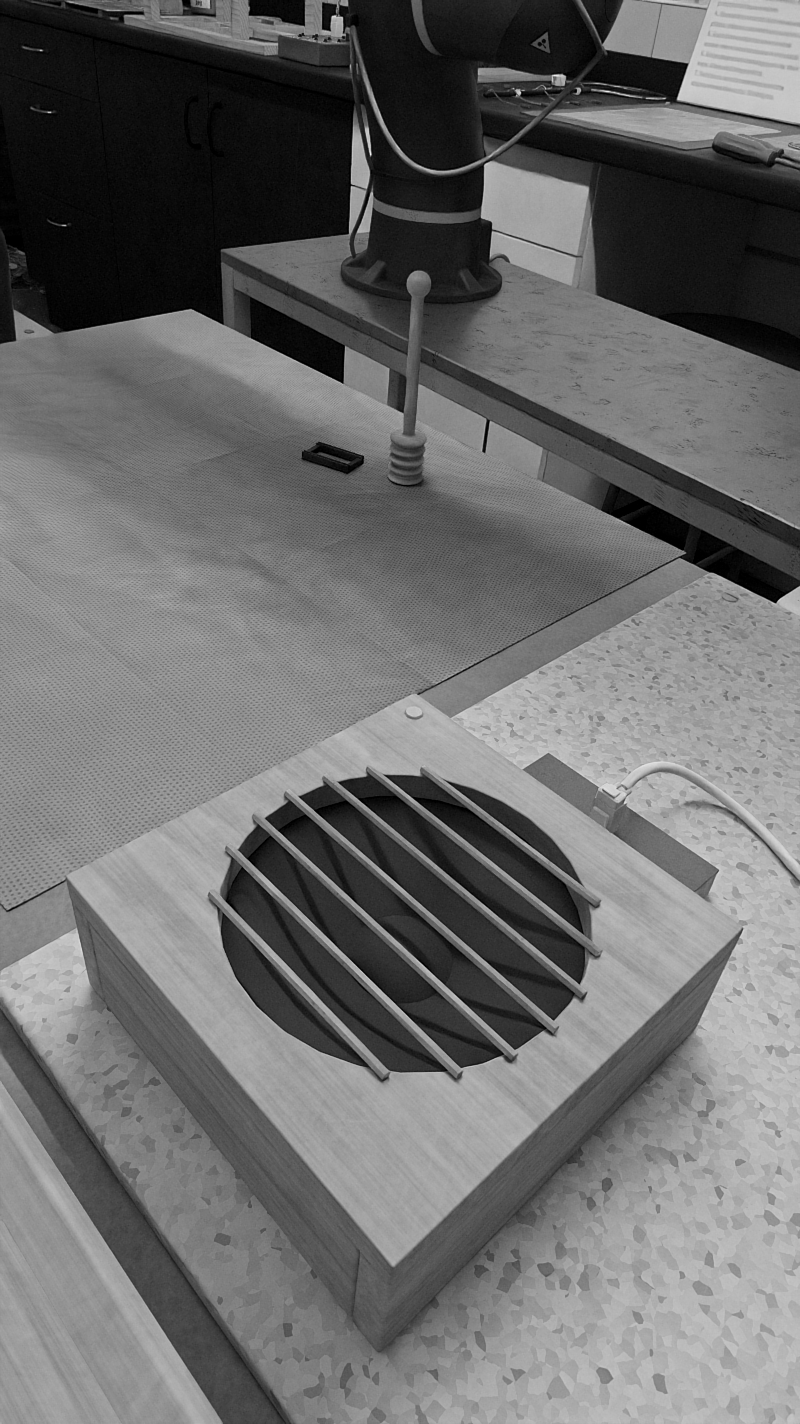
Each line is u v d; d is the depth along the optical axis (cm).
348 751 28.0
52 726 36.3
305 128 200.3
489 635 43.1
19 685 38.0
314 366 228.7
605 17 90.8
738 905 30.4
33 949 28.7
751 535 81.8
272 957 22.0
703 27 185.3
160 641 40.9
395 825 27.5
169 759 35.3
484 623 43.8
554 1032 21.2
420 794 27.8
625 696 38.5
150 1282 22.0
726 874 31.4
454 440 59.3
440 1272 20.1
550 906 25.5
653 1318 21.1
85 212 277.2
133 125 243.5
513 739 35.9
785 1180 23.7
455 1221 18.7
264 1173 21.0
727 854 32.1
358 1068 20.3
